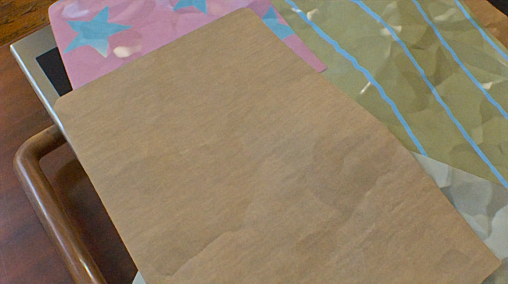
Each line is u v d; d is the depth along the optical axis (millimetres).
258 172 248
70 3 338
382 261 218
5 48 362
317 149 242
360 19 292
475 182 234
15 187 296
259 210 238
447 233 223
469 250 221
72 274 237
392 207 225
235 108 273
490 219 229
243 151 257
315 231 227
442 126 255
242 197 243
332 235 224
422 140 246
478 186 233
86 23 320
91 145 266
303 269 221
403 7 295
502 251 226
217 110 274
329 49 286
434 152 245
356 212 225
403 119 249
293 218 232
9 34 1629
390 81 260
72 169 302
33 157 278
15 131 319
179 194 248
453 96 269
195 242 233
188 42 304
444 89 270
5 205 289
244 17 314
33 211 287
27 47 316
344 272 218
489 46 295
